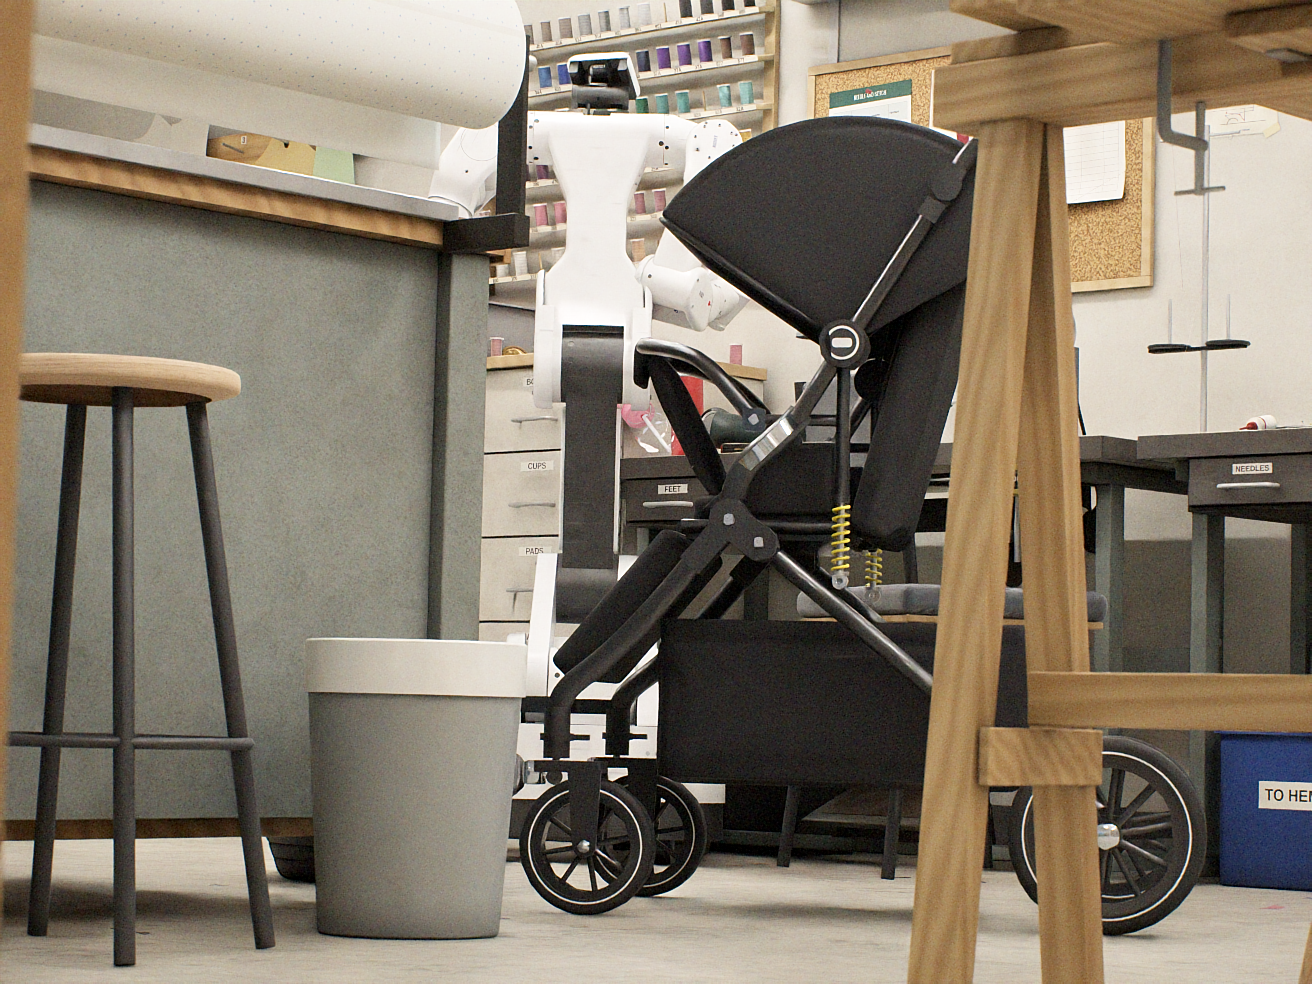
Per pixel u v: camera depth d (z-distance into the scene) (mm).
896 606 5073
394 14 3751
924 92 6453
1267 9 2030
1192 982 3264
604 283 5928
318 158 7625
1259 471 5214
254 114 3778
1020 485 2292
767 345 6703
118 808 3160
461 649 3599
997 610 2202
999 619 2203
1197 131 2172
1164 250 6051
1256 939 3960
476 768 3617
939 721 2199
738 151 4185
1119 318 6109
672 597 4126
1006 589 5133
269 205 3830
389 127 3943
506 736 3658
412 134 3973
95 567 3667
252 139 7846
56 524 3627
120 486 3233
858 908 4404
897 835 5022
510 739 3669
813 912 4287
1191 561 5961
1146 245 6060
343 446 3963
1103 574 5470
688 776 4161
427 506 4070
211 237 3813
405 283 4052
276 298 3887
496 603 6515
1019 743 2198
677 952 3501
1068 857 2277
